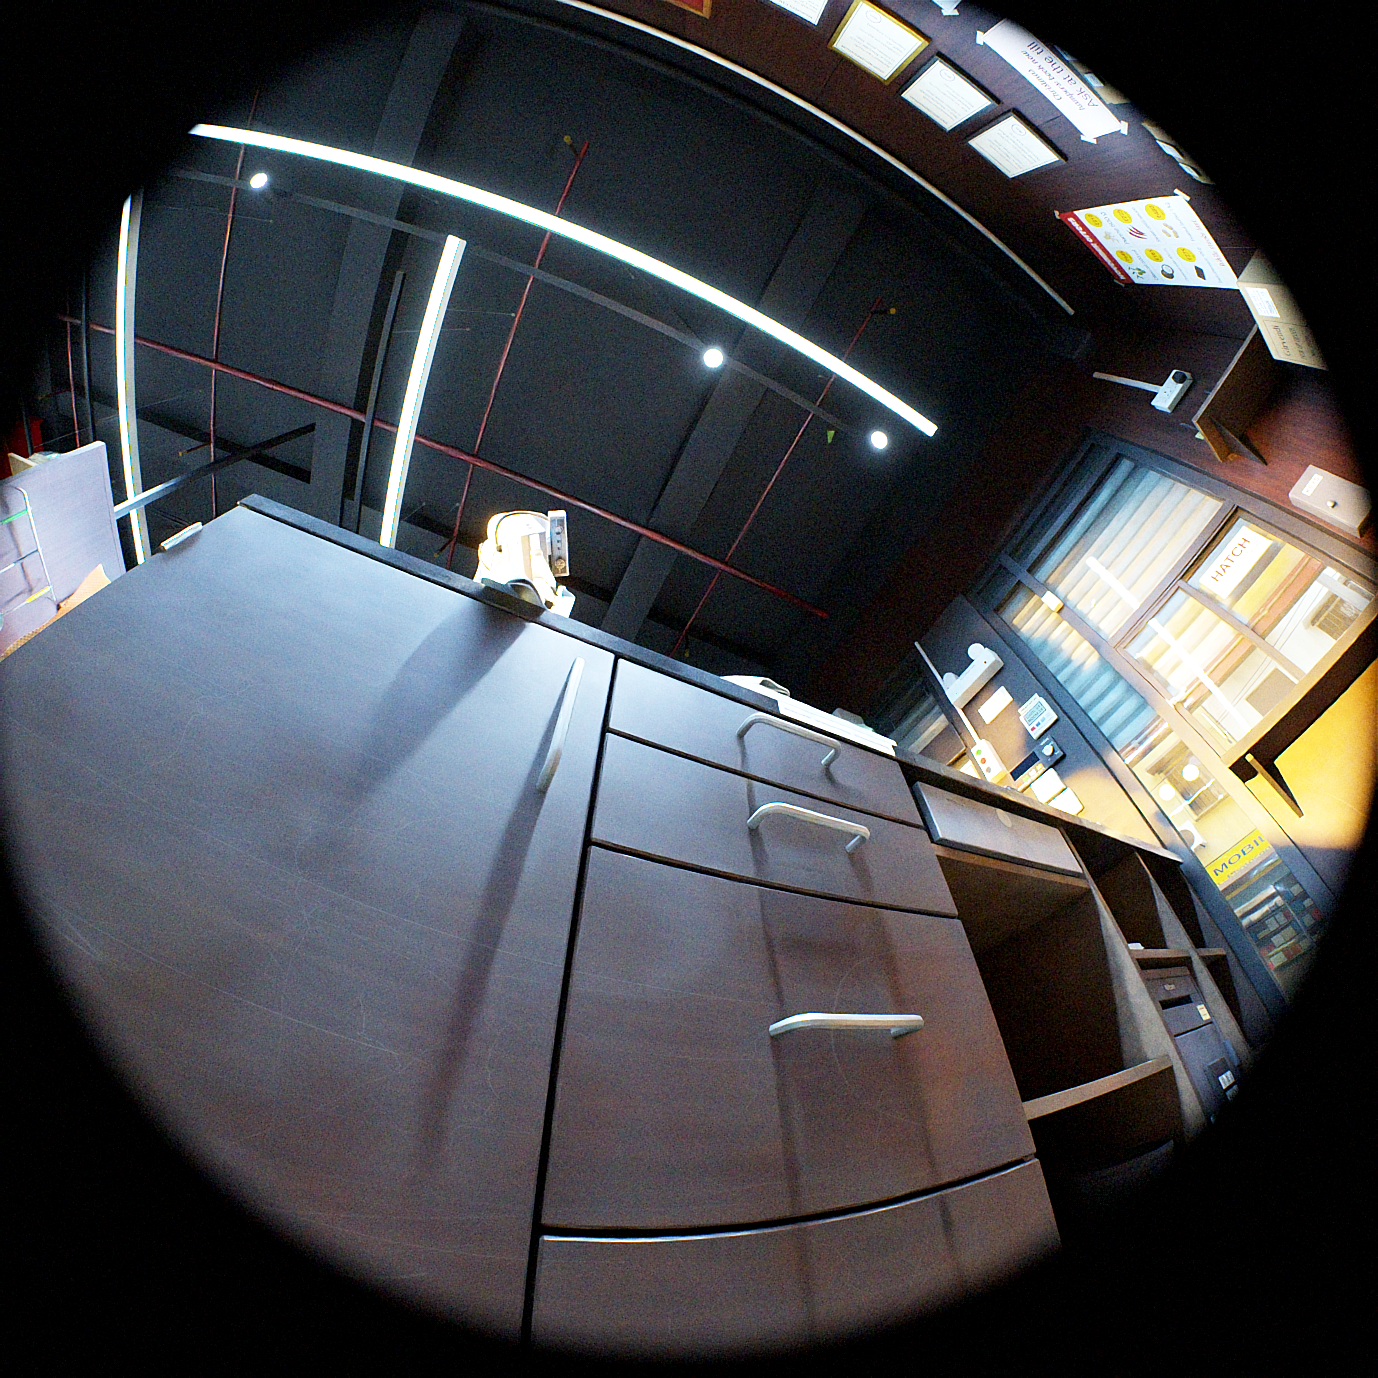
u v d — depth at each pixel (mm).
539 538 775
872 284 2421
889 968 366
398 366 2685
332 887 235
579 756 403
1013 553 2063
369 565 455
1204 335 1196
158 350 2150
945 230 1843
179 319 2288
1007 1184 232
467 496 3232
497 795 338
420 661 397
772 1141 226
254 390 2670
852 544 3436
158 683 254
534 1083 208
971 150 1179
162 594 301
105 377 2409
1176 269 1033
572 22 1326
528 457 3083
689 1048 258
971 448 2469
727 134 1964
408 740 335
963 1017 350
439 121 1800
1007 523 2067
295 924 210
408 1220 134
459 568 3368
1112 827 1203
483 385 2794
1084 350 1651
